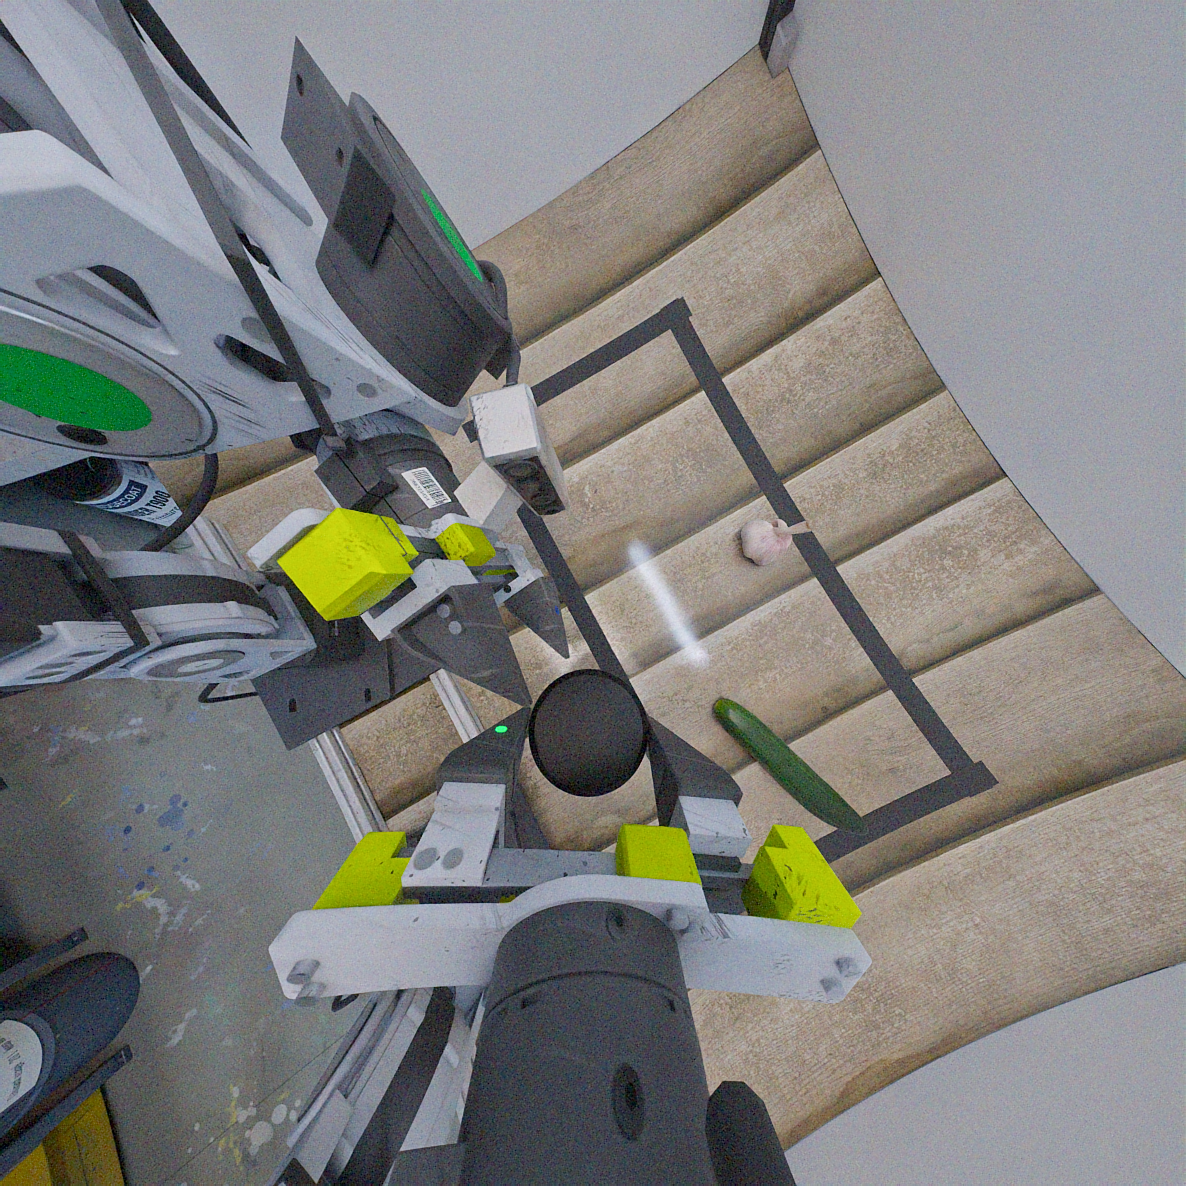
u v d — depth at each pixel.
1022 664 0.382
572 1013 0.068
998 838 0.372
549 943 0.077
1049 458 0.365
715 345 0.406
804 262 0.410
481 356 0.143
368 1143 0.189
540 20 0.329
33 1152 1.003
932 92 0.343
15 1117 0.991
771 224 0.413
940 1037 0.363
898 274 0.395
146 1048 1.118
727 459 0.399
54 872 1.148
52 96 0.106
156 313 0.090
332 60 0.298
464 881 0.093
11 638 0.168
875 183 0.387
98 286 0.090
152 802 1.155
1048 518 0.385
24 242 0.076
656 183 0.417
